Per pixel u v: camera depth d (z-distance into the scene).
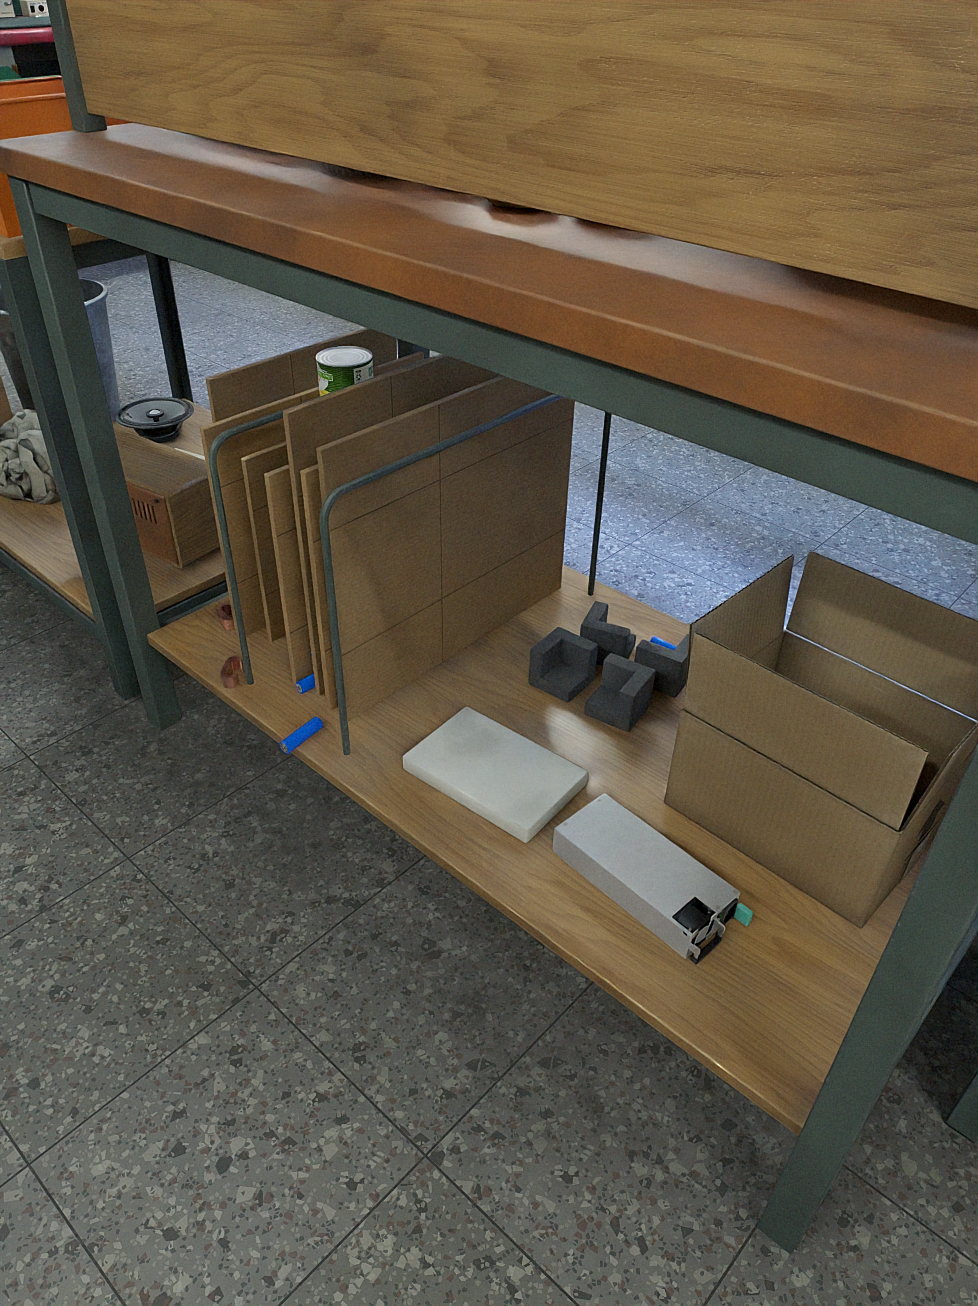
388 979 1.191
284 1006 1.158
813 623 1.180
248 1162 1.009
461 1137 1.035
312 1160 1.012
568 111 0.667
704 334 0.561
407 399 1.213
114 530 1.327
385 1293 0.913
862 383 0.503
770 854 1.083
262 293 3.410
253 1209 0.972
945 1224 0.967
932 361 0.532
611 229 0.757
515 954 1.223
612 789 1.199
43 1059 1.097
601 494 1.435
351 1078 1.086
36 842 1.358
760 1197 0.988
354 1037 1.127
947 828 0.593
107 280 3.520
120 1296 0.905
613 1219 0.969
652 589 1.906
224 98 0.912
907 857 1.042
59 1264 0.926
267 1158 1.013
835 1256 0.943
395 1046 1.119
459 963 1.211
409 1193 0.987
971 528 0.505
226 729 1.556
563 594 1.548
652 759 1.243
